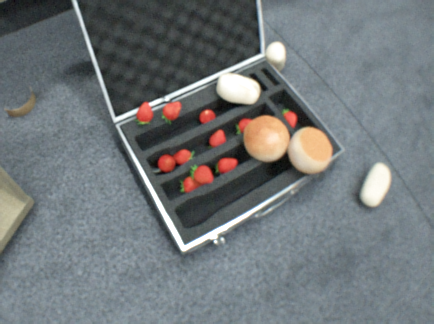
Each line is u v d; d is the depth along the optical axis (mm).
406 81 744
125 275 591
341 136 691
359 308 450
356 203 587
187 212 644
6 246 652
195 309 530
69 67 941
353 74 791
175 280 572
